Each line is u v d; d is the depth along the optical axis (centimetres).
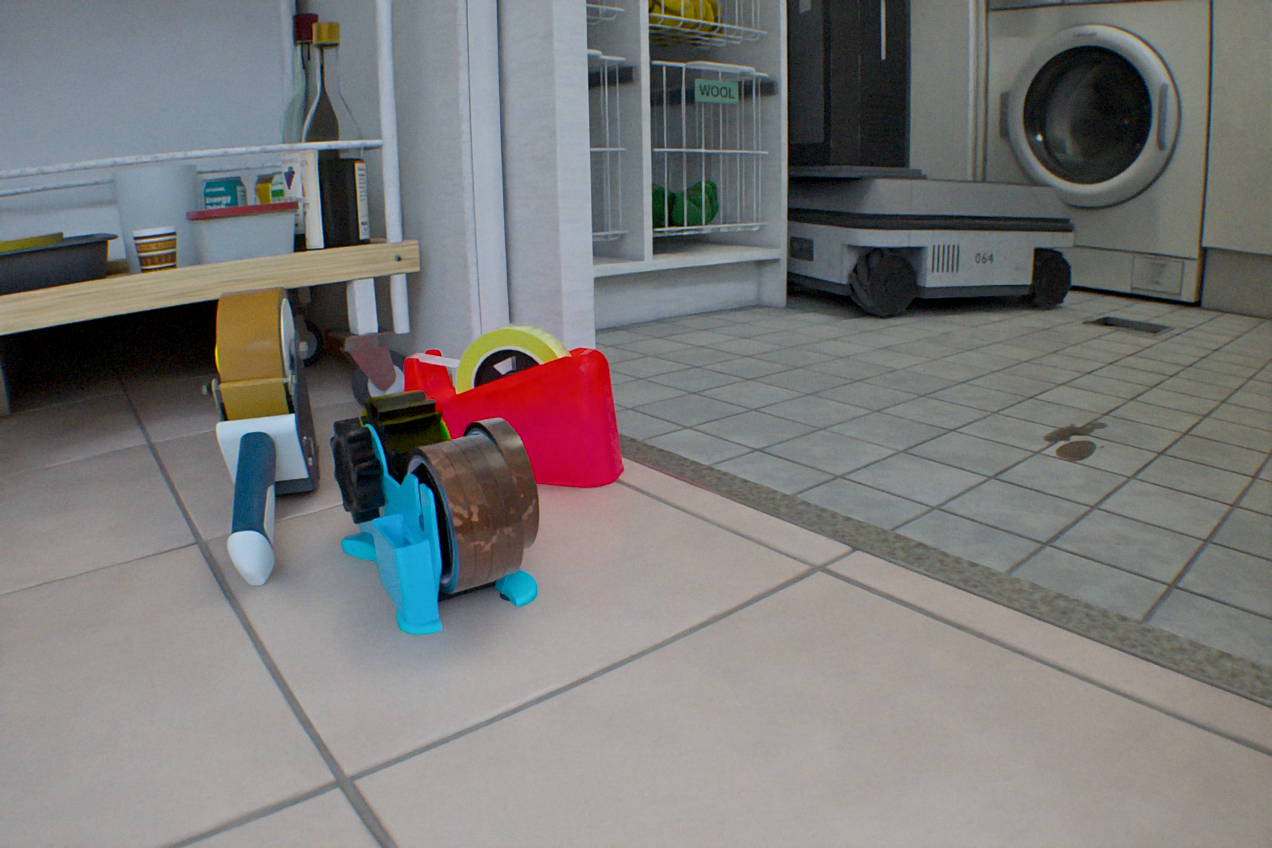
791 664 43.9
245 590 52.2
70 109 94.6
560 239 78.5
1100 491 65.8
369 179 103.3
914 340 130.0
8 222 92.8
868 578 53.1
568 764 36.4
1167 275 172.6
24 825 29.4
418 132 89.4
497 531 44.9
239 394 59.7
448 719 39.5
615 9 123.5
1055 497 65.0
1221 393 96.7
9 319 63.3
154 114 102.4
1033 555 55.4
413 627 47.2
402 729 38.6
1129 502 63.2
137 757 35.0
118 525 62.4
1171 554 53.6
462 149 79.8
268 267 78.9
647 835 31.9
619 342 130.7
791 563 55.7
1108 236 182.2
